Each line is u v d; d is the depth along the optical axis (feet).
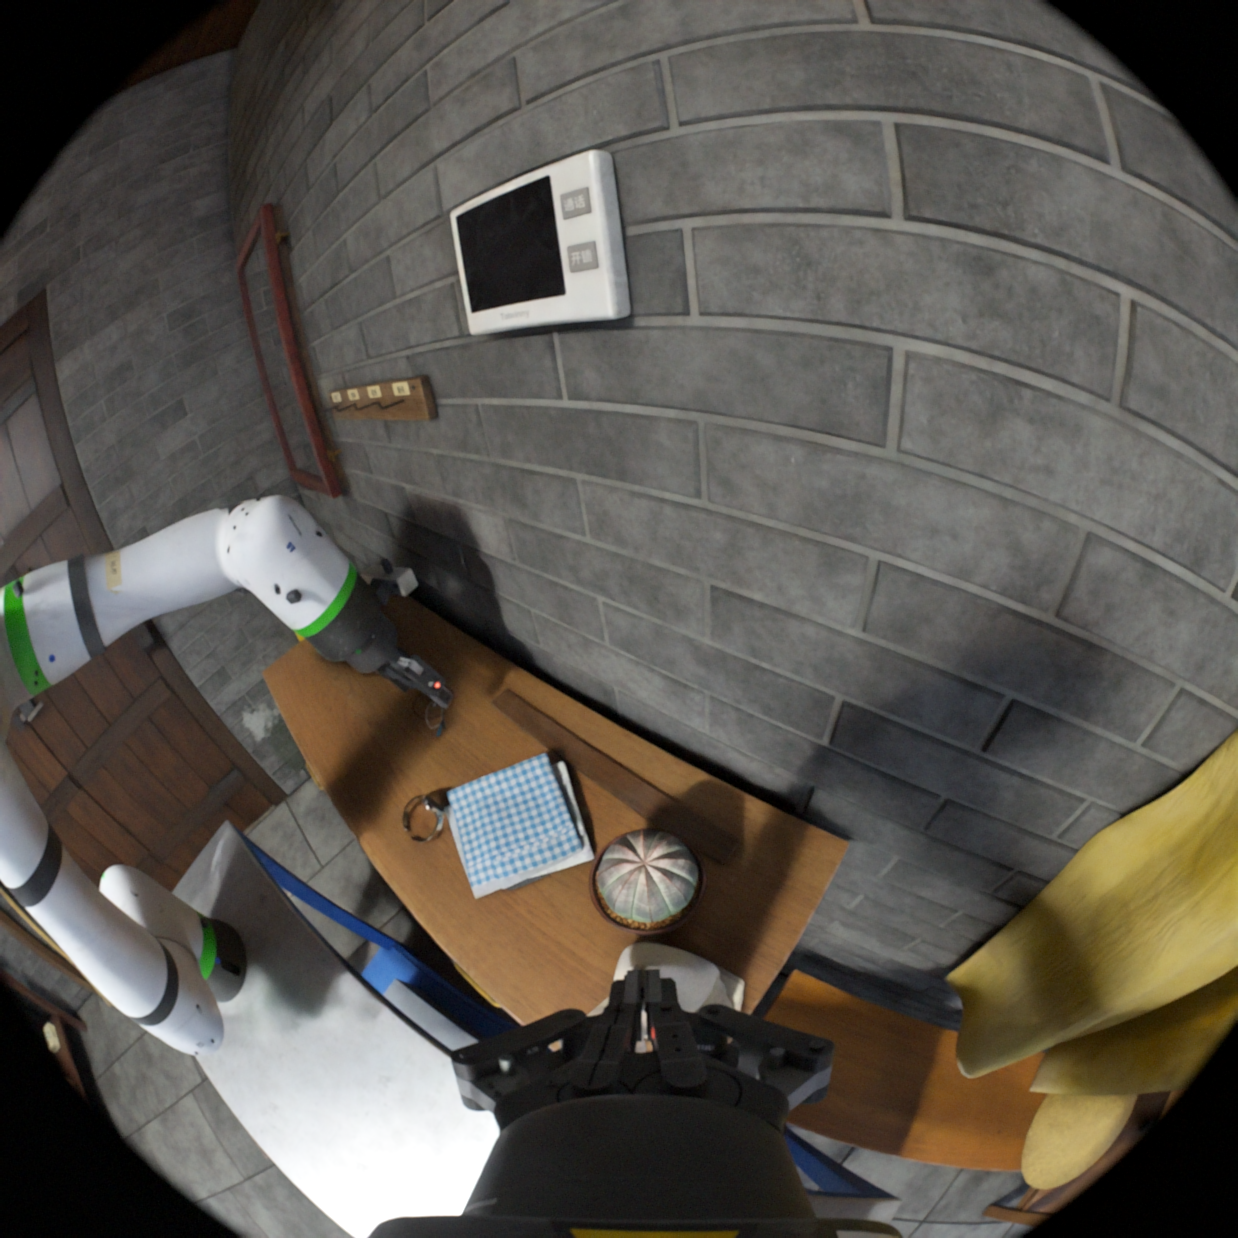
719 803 1.719
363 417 2.208
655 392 1.153
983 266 0.511
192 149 1.312
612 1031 0.382
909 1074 1.511
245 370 3.393
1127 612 0.605
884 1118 1.305
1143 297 0.298
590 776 1.858
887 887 1.673
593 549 1.680
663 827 1.653
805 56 0.391
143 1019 0.404
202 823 4.033
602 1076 0.287
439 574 2.746
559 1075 0.310
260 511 1.146
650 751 1.948
